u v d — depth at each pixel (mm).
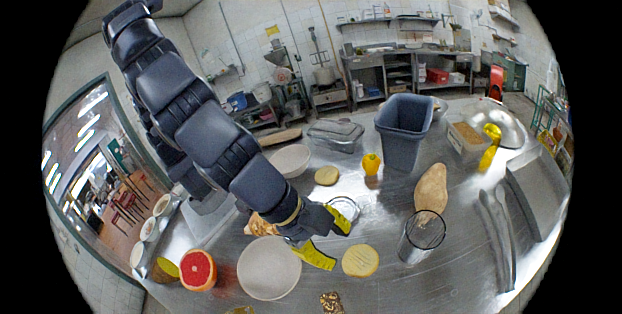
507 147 264
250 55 2511
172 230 431
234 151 120
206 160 105
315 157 537
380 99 2596
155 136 307
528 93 1039
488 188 233
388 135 343
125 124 1132
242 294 243
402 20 1808
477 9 1073
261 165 133
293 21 2131
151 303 634
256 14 2032
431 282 169
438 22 1707
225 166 115
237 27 2162
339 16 2031
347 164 470
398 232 273
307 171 496
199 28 2075
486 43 1509
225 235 380
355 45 2327
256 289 224
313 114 2805
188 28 2029
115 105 958
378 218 314
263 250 294
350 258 256
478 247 162
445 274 166
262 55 2517
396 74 2116
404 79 2326
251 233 336
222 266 305
